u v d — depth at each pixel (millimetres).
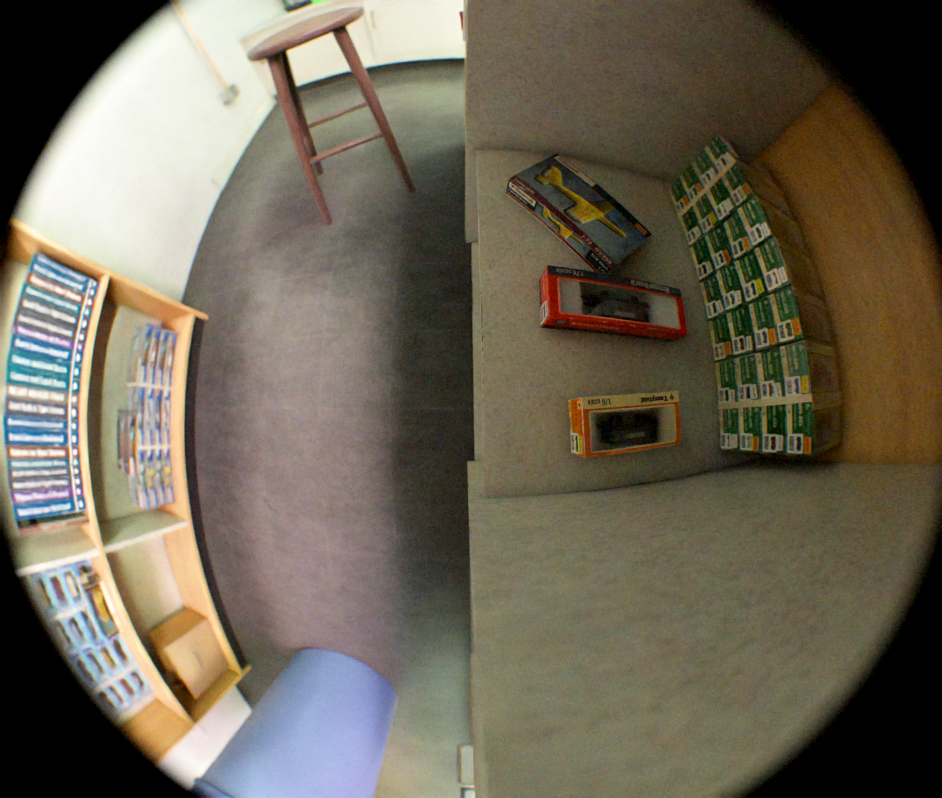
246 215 846
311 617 693
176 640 369
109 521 356
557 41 177
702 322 378
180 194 621
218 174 794
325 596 707
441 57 898
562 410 357
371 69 935
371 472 758
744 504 191
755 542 121
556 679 68
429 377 790
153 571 490
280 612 687
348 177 866
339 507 744
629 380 363
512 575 156
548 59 210
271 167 878
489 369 360
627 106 265
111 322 438
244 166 884
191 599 581
